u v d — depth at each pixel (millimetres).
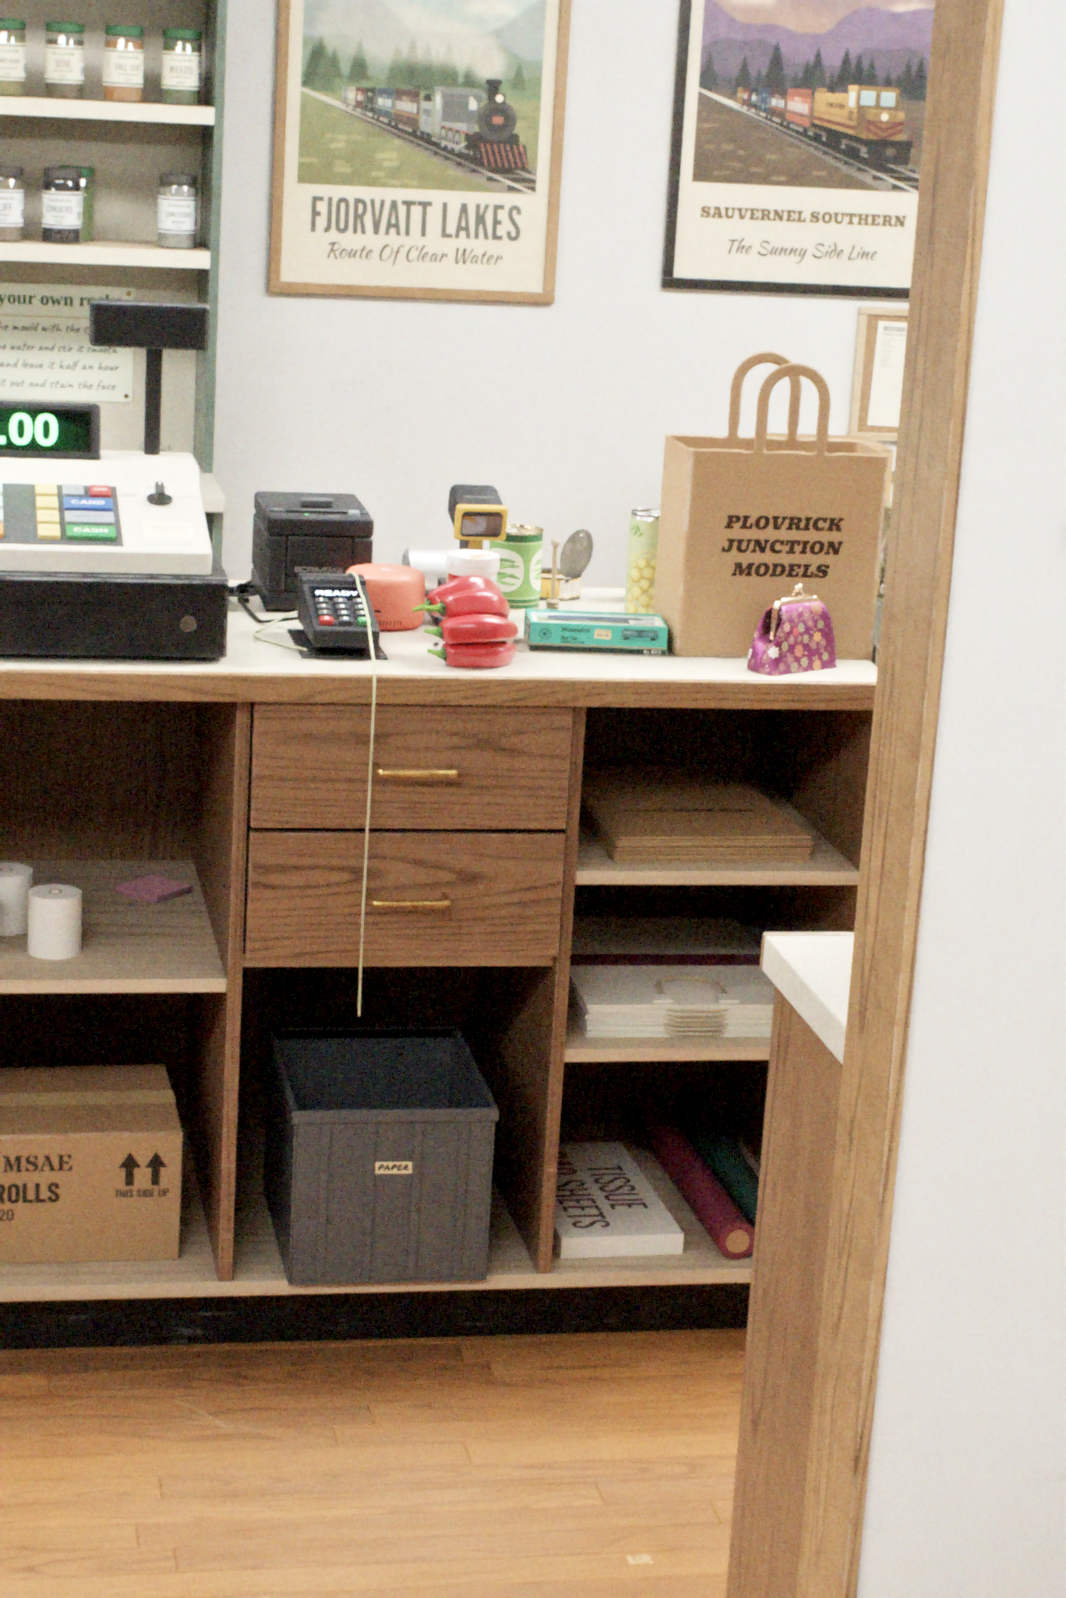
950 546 2058
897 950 2140
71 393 5673
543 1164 3853
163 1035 4283
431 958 3768
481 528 3880
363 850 3675
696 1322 4004
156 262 5415
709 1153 4238
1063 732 2119
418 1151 3791
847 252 5912
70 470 3780
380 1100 4105
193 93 5389
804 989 2585
